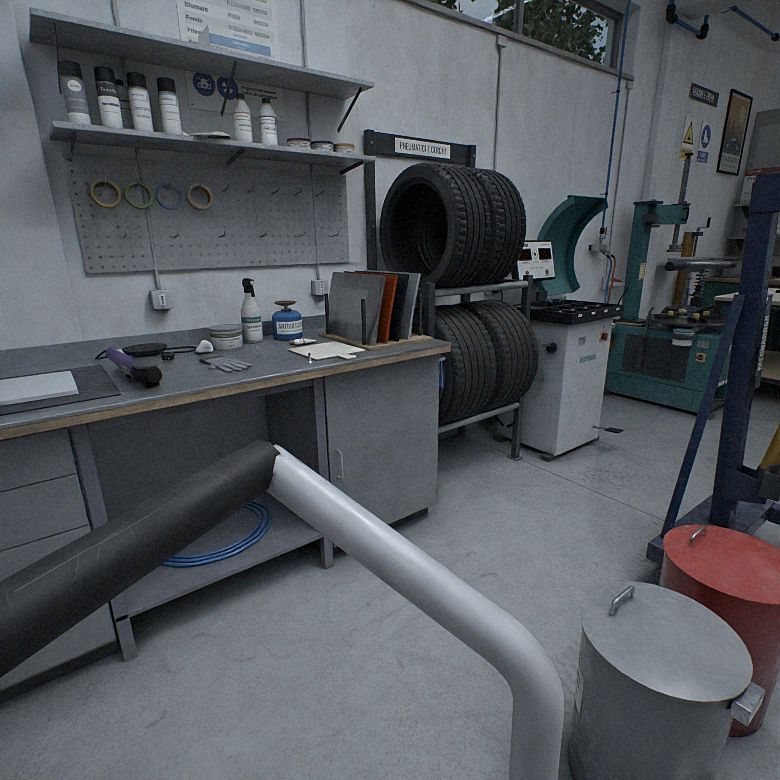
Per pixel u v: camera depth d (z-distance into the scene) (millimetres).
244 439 2405
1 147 1574
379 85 2397
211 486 225
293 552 2112
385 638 1647
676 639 1029
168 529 200
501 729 1335
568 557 2052
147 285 1981
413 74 2498
